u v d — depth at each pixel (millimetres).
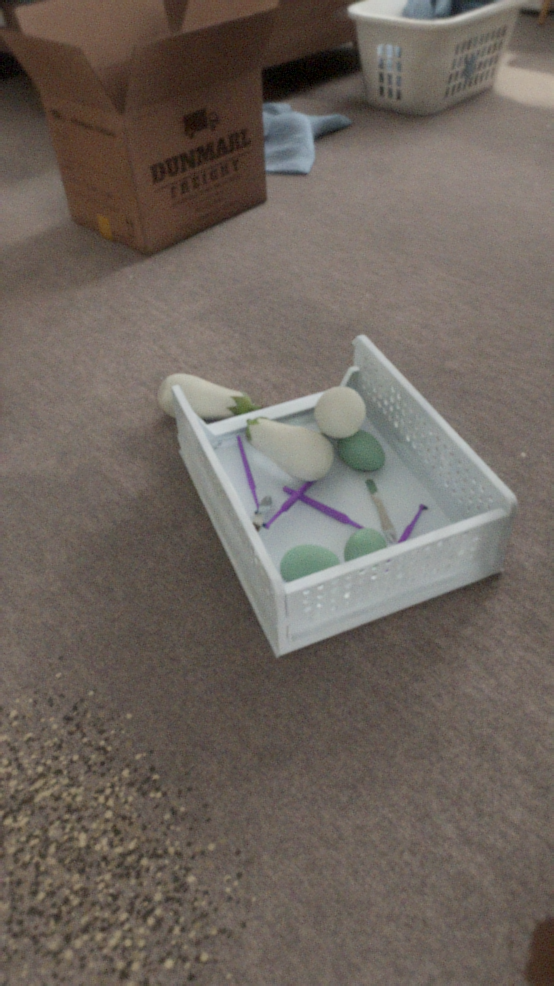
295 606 842
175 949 660
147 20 1720
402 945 655
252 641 896
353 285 1525
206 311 1475
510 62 2668
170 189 1610
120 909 686
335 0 2342
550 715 809
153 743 805
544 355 1311
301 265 1600
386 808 743
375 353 1094
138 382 1305
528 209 1756
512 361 1302
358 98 2438
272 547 999
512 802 742
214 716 826
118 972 649
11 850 729
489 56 2328
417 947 653
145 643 901
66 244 1727
